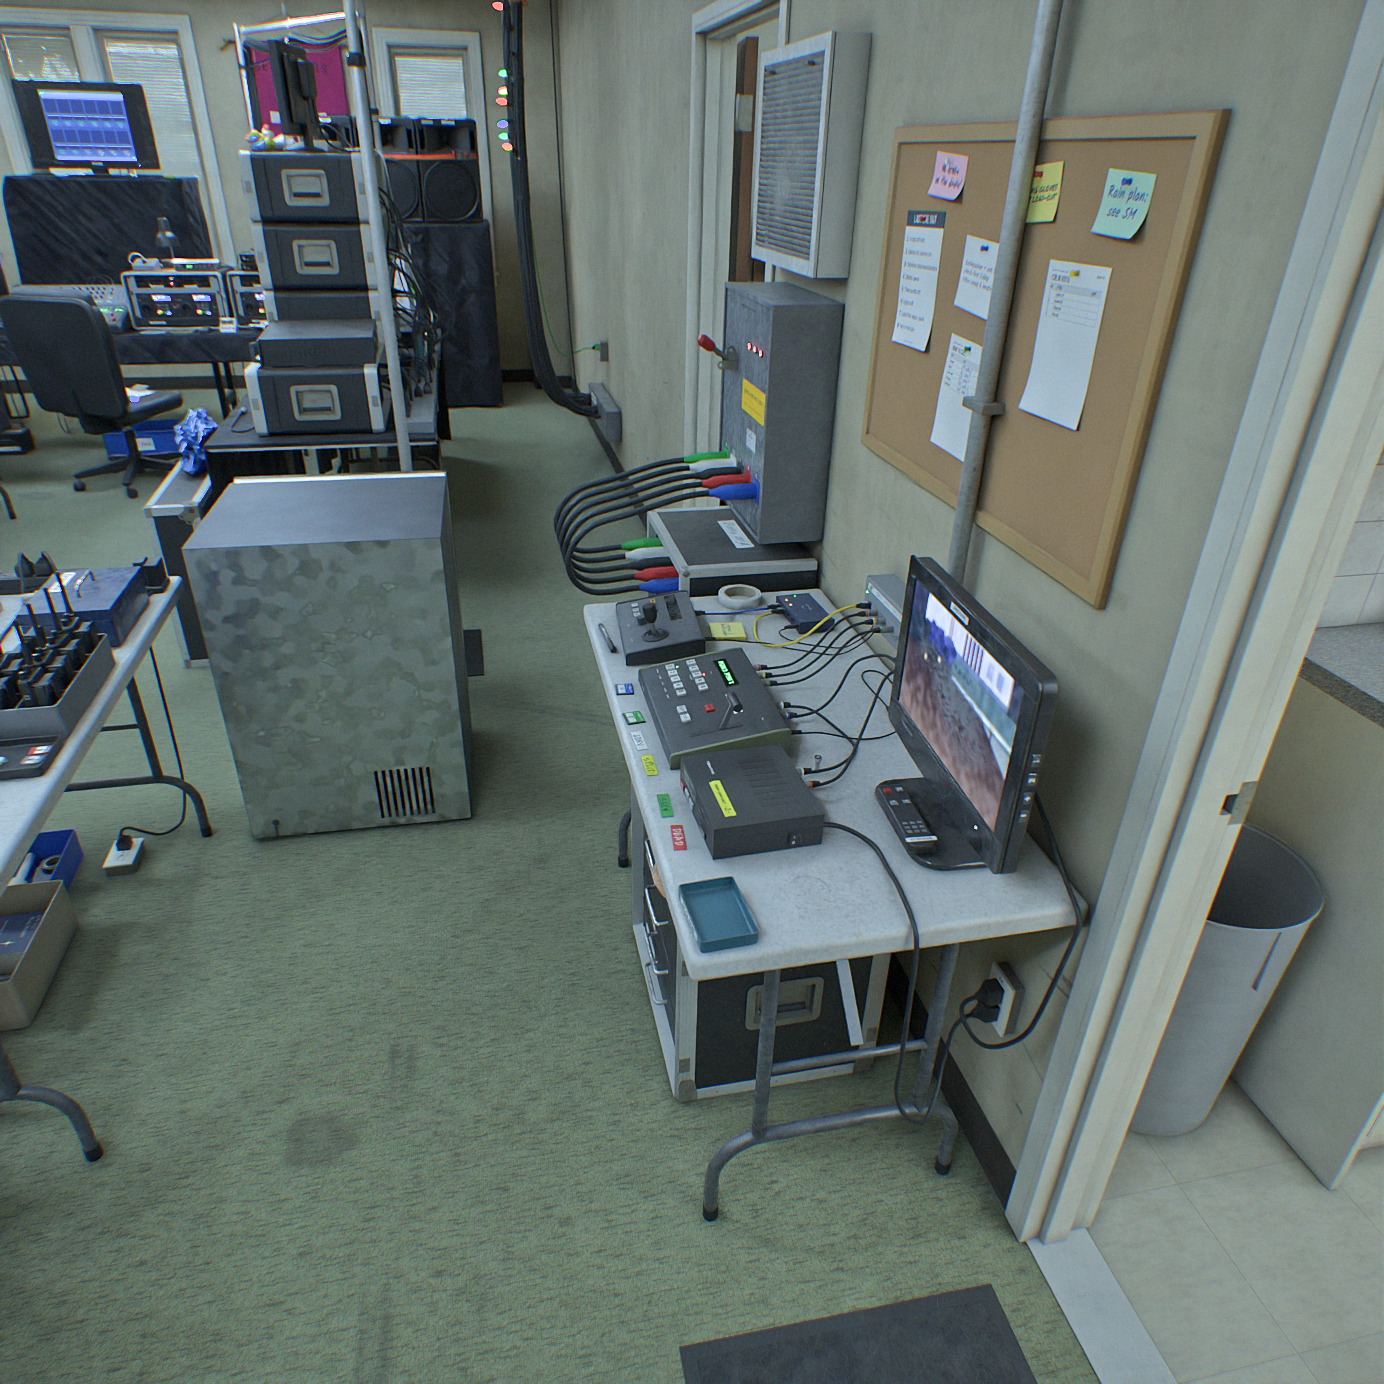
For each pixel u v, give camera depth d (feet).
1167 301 3.796
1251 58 3.371
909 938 4.511
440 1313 5.272
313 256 12.058
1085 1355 5.150
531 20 22.054
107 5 21.145
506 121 16.416
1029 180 4.587
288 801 8.682
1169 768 4.045
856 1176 6.032
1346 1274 5.556
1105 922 4.577
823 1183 5.986
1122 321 4.094
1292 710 5.956
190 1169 5.984
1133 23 3.925
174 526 10.910
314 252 12.034
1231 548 3.605
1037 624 4.993
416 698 8.423
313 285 12.183
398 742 8.600
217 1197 5.828
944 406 5.658
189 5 21.437
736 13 8.978
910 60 5.806
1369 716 5.435
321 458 17.189
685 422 12.573
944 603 4.815
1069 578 4.591
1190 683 3.879
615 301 17.606
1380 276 3.091
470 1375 5.007
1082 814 4.750
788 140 7.232
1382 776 5.387
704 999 6.047
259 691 8.118
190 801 9.345
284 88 11.526
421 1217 5.744
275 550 7.572
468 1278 5.438
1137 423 4.028
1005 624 5.302
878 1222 5.773
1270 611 3.673
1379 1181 6.072
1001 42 4.854
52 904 7.399
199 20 21.597
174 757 10.011
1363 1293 5.463
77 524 16.077
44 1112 6.316
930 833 4.972
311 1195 5.851
